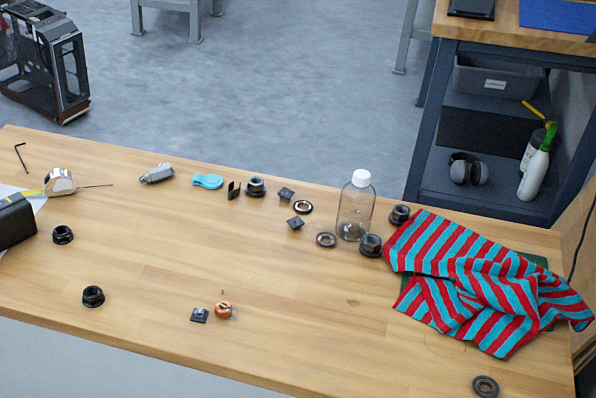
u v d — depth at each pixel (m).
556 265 1.151
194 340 1.031
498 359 1.000
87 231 1.223
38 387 1.227
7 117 3.199
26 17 2.879
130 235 1.214
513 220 2.270
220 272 1.142
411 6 3.273
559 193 2.160
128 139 3.052
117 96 3.343
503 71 2.718
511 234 1.211
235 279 1.129
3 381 1.256
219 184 1.313
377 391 0.959
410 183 2.299
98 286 1.118
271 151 2.974
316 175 2.839
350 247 1.187
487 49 1.933
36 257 1.172
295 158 2.933
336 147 2.996
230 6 4.166
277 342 1.027
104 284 1.122
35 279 1.131
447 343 1.024
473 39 1.881
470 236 1.201
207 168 1.368
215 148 2.994
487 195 2.316
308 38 3.823
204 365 1.008
